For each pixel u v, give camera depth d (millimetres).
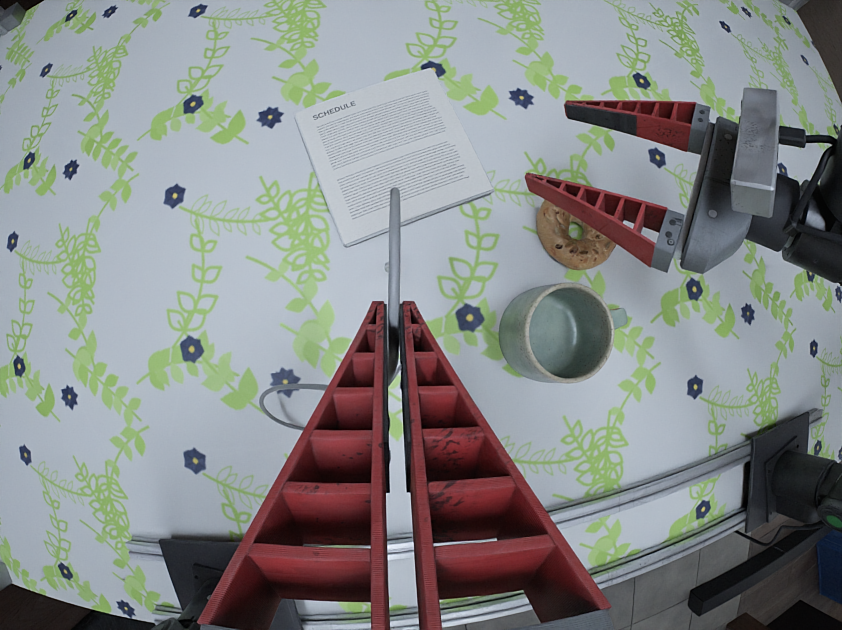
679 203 423
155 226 374
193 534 353
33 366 348
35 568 320
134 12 390
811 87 483
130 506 348
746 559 1128
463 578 70
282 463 368
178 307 371
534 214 406
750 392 415
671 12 456
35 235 359
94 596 329
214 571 322
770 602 1126
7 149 360
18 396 342
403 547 351
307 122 383
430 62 411
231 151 387
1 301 348
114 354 360
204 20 396
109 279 366
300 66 400
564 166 413
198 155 384
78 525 337
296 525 81
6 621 381
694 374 409
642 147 425
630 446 396
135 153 378
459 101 410
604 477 391
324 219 389
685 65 446
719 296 419
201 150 384
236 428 367
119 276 367
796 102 471
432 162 389
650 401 402
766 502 378
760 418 414
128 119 379
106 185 372
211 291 375
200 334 371
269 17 402
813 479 308
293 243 385
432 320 390
